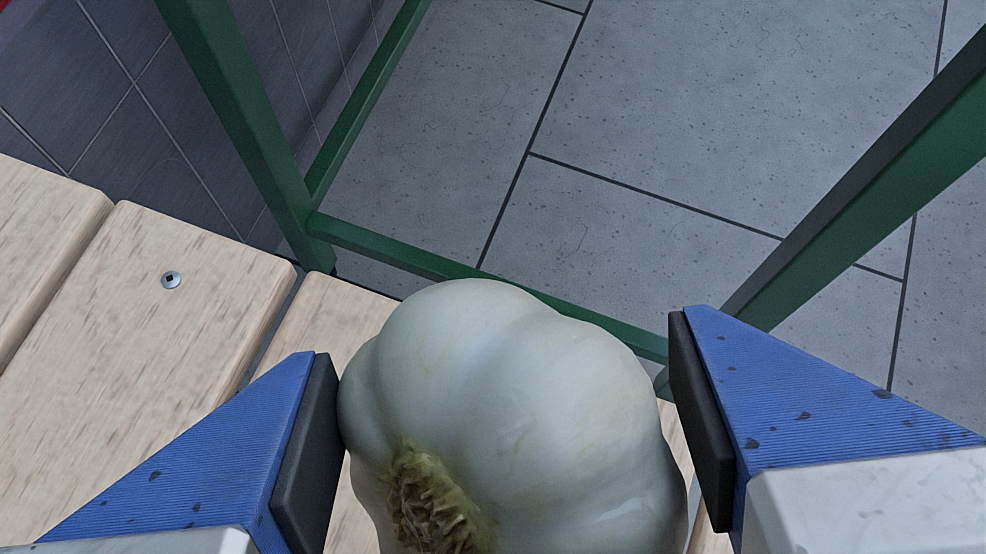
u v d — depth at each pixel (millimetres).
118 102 609
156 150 682
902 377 995
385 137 1113
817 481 63
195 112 721
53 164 562
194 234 250
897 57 1225
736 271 1049
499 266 1035
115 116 611
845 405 74
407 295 1010
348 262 1026
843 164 1132
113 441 221
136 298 240
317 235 851
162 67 648
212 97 617
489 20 1216
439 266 824
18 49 494
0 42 485
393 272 1023
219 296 242
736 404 76
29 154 536
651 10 1241
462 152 1108
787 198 1103
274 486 77
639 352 809
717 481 75
